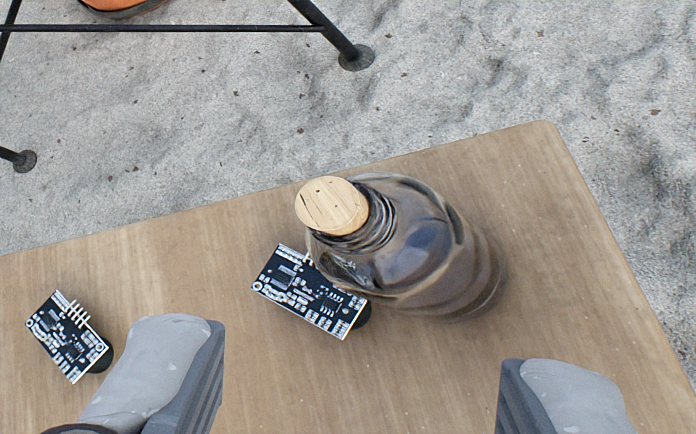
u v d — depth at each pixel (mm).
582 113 929
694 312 772
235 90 1225
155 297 303
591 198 240
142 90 1330
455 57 1054
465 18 1075
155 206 1195
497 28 1042
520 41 1016
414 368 241
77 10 1528
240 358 272
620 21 959
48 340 304
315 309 254
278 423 254
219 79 1253
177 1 1391
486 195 256
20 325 331
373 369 247
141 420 90
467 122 1000
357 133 1075
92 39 1463
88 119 1364
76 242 337
